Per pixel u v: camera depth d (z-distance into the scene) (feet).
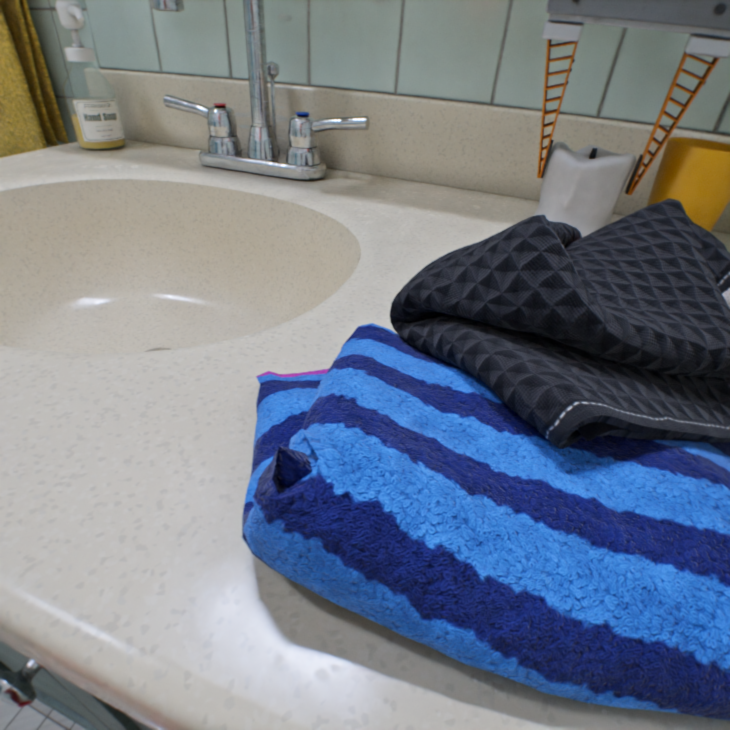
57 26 1.957
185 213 1.694
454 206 1.534
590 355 0.563
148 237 1.745
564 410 0.448
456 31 1.480
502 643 0.354
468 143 1.627
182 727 0.362
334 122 1.574
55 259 1.640
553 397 0.462
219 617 0.422
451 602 0.359
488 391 0.552
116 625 0.410
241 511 0.518
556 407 0.455
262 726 0.356
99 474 0.547
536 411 0.471
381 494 0.377
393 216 1.407
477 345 0.550
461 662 0.403
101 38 1.919
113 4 1.817
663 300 0.595
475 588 0.361
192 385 0.694
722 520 0.412
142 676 0.378
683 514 0.417
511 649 0.354
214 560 0.468
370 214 1.410
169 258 1.774
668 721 0.371
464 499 0.398
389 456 0.406
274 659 0.396
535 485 0.438
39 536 0.475
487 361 0.528
